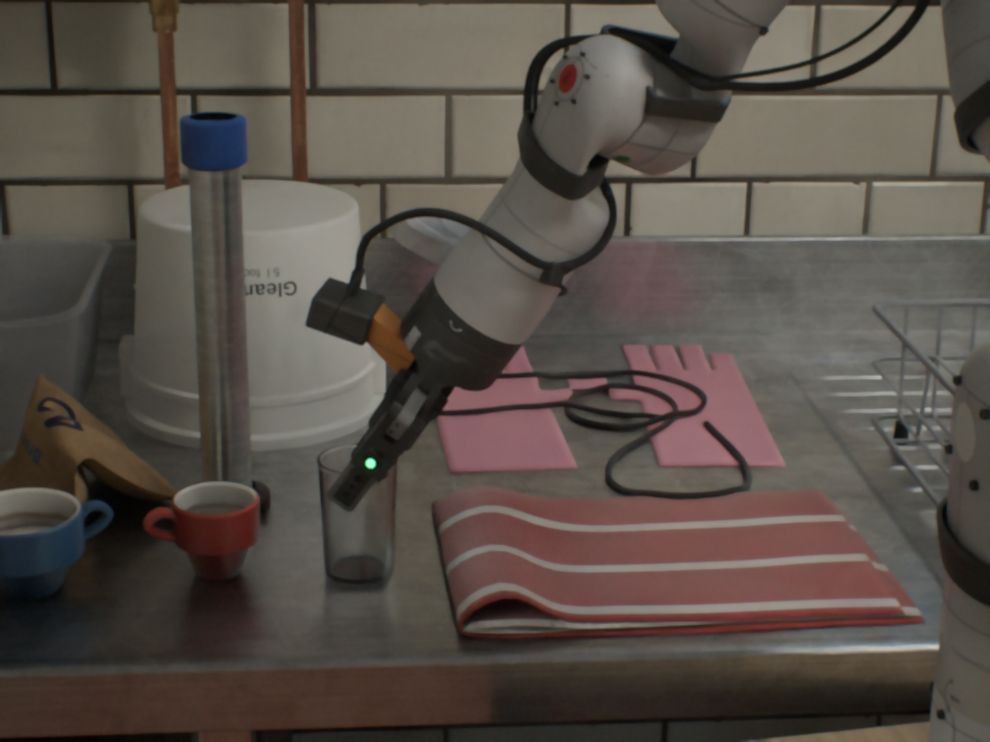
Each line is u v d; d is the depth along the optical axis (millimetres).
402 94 1683
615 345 1734
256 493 1231
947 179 1758
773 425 1531
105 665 1107
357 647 1138
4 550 1156
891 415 1507
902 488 1415
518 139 1106
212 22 1645
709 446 1476
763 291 1764
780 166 1739
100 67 1650
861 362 1716
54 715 1111
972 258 1772
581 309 1754
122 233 1705
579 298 1750
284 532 1304
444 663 1123
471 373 1135
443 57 1675
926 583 1240
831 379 1667
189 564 1250
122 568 1243
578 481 1406
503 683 1131
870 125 1733
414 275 1728
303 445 1467
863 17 1696
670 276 1751
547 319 1755
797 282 1764
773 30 1693
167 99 1609
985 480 821
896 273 1770
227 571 1222
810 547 1275
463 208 1726
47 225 1696
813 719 1955
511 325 1119
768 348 1733
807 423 1537
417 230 1146
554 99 1061
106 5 1632
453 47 1672
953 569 855
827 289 1769
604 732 1938
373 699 1127
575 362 1683
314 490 1380
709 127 1069
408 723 1135
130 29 1641
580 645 1143
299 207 1491
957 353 1731
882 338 1769
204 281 1267
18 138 1666
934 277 1775
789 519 1322
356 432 1500
